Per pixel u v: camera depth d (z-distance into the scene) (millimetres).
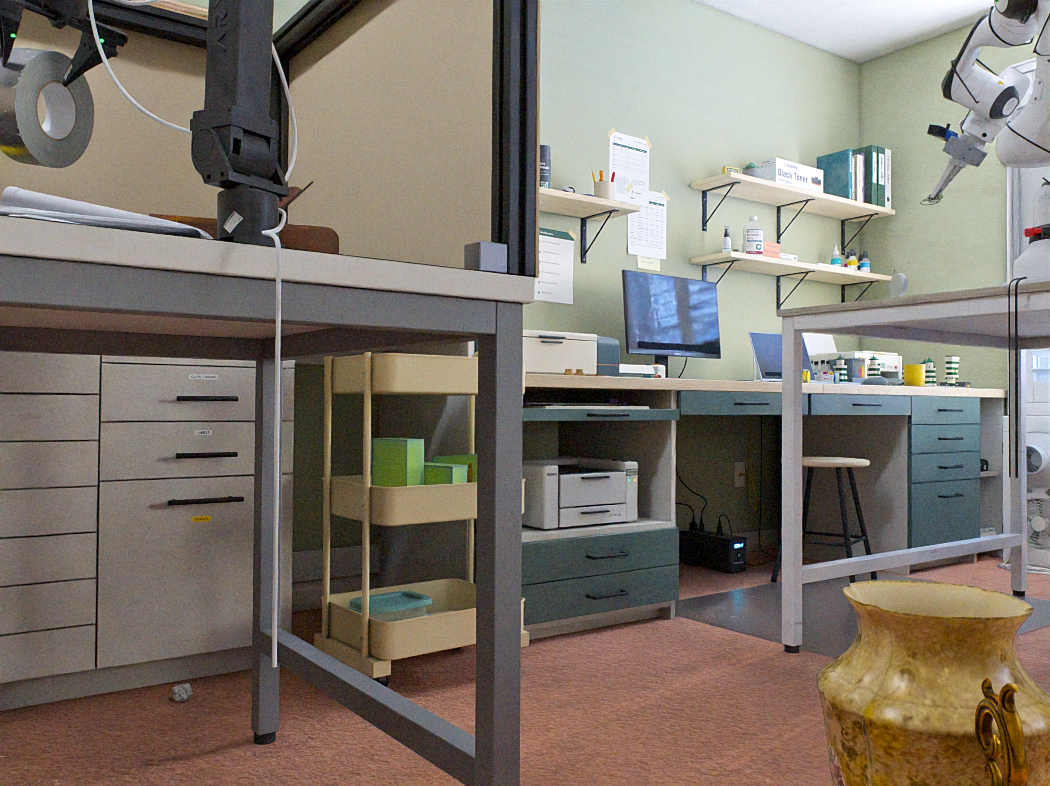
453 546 2527
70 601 1889
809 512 3822
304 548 2809
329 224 1572
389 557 2859
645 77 3686
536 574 2390
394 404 2847
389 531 2862
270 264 878
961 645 864
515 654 1064
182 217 1146
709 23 3914
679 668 2195
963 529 3652
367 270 941
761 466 4058
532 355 2726
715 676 2131
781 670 2183
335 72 1562
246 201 883
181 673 2074
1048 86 1876
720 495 3921
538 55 1082
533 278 1074
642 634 2521
